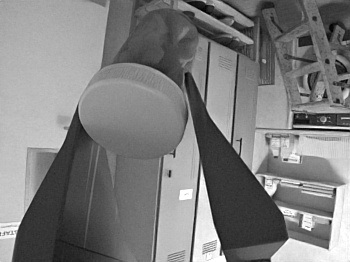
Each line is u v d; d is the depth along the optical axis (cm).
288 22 207.7
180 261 154.6
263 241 7.7
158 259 143.1
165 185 144.4
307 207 268.8
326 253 251.7
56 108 137.6
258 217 8.1
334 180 254.5
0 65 117.3
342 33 191.6
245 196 8.6
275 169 304.4
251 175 8.9
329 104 148.7
